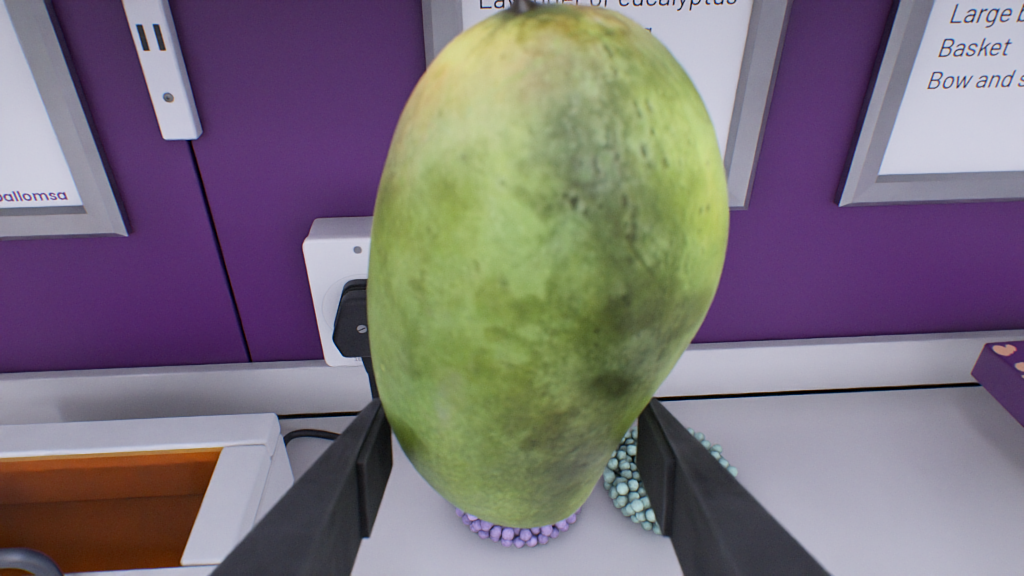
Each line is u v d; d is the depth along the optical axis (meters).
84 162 0.465
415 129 0.116
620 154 0.108
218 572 0.107
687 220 0.118
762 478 0.550
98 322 0.555
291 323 0.567
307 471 0.139
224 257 0.529
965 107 0.493
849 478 0.549
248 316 0.561
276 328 0.569
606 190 0.108
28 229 0.491
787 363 0.612
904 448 0.575
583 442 0.146
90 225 0.492
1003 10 0.456
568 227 0.109
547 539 0.492
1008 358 0.535
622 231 0.112
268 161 0.487
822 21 0.457
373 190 0.505
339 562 0.131
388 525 0.514
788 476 0.551
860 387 0.635
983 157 0.516
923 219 0.550
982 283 0.591
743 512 0.123
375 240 0.130
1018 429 0.593
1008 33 0.465
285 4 0.430
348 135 0.480
